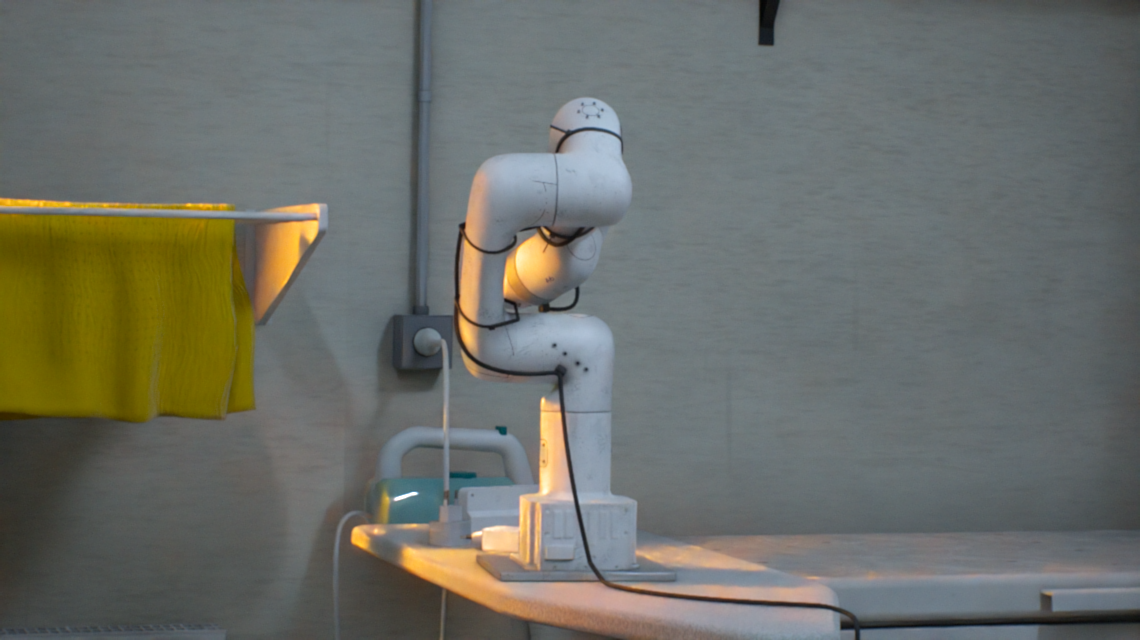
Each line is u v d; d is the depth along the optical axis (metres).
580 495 2.982
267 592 3.704
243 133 3.681
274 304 3.573
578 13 3.823
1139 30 4.095
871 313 3.970
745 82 3.902
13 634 3.505
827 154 3.943
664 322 3.872
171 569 3.664
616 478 3.855
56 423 3.613
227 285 3.327
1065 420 4.070
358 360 3.737
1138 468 4.109
